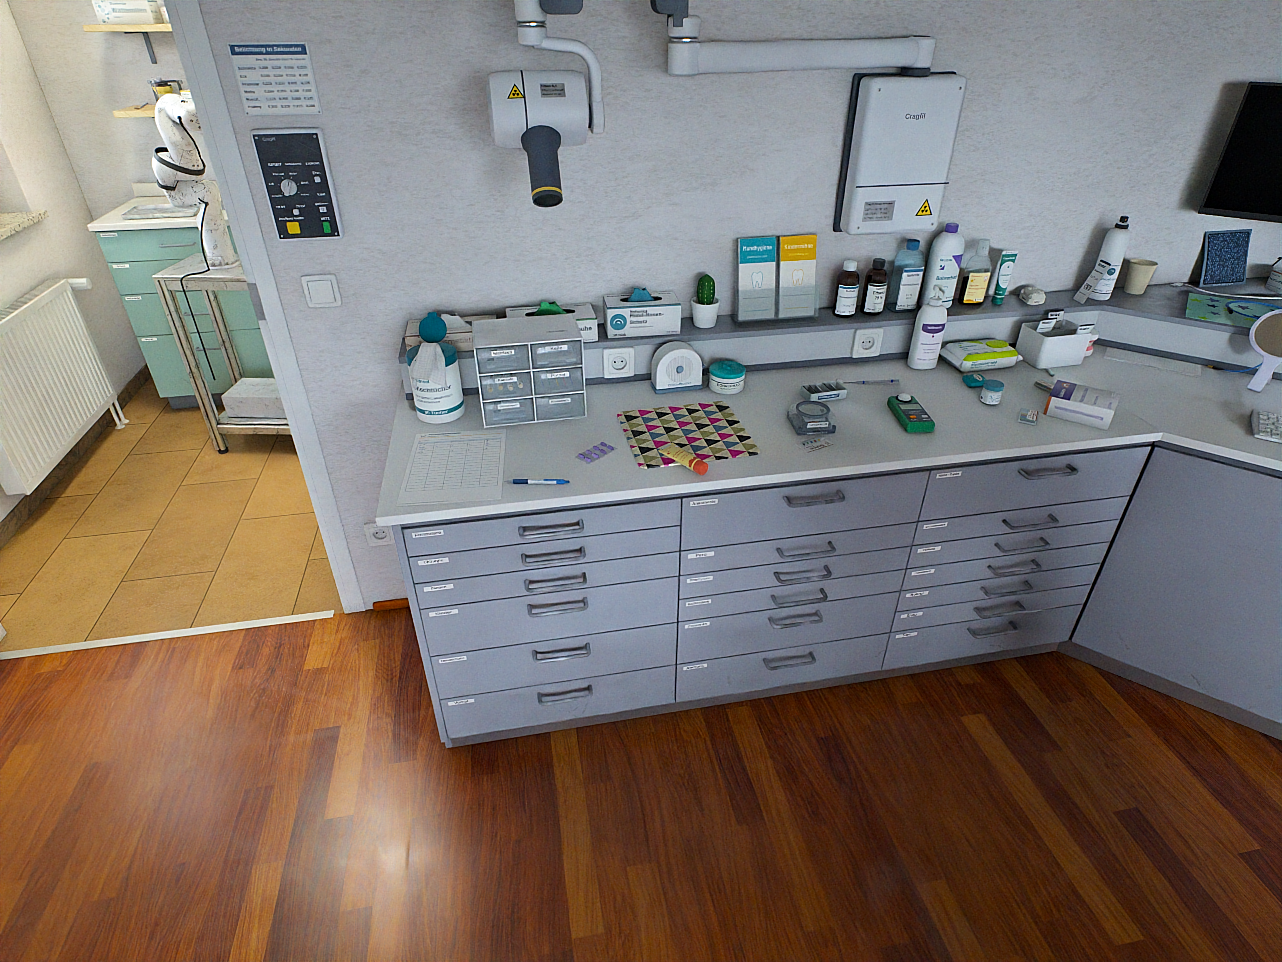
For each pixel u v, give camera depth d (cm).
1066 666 217.0
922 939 153.6
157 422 343.1
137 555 260.3
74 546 264.6
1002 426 176.4
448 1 156.2
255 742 194.4
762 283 197.4
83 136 329.1
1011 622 203.5
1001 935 154.3
